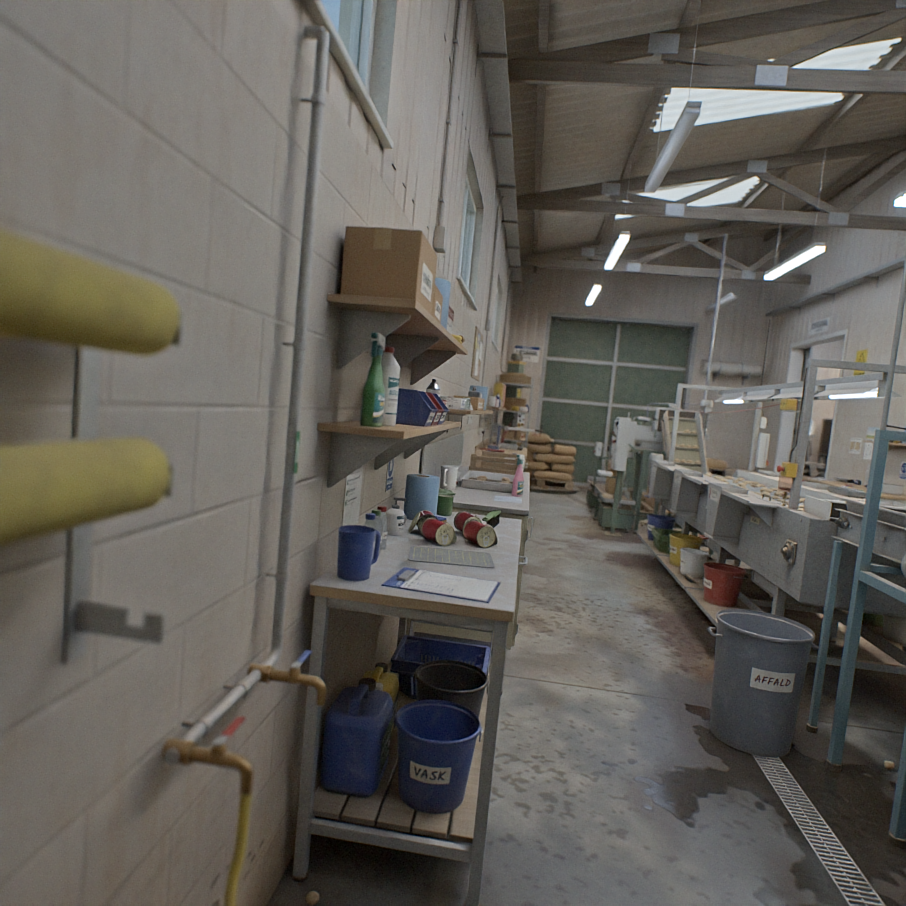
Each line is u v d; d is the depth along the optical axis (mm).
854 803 2592
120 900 1068
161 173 973
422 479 2932
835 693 3700
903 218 7607
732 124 7023
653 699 3389
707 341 12562
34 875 856
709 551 7184
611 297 12751
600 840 2218
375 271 1808
